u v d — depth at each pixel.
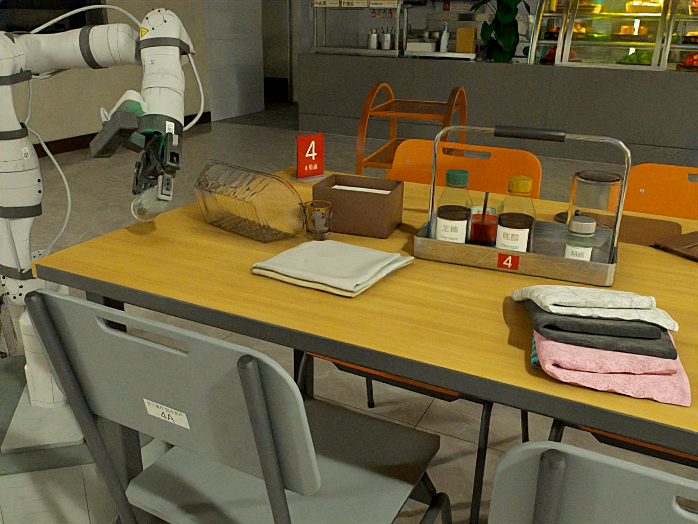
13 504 1.216
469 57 5.713
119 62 1.123
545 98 5.308
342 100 6.137
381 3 5.881
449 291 0.872
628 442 1.175
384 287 0.881
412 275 0.923
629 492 0.446
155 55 1.069
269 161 5.110
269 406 0.603
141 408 0.723
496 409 1.930
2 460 1.217
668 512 0.439
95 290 0.898
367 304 0.828
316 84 6.207
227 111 7.146
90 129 5.499
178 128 1.053
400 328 0.766
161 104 1.041
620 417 0.611
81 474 1.228
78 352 0.723
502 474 0.495
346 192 1.064
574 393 0.640
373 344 0.727
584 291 0.740
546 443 0.461
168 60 1.069
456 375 0.678
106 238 1.049
